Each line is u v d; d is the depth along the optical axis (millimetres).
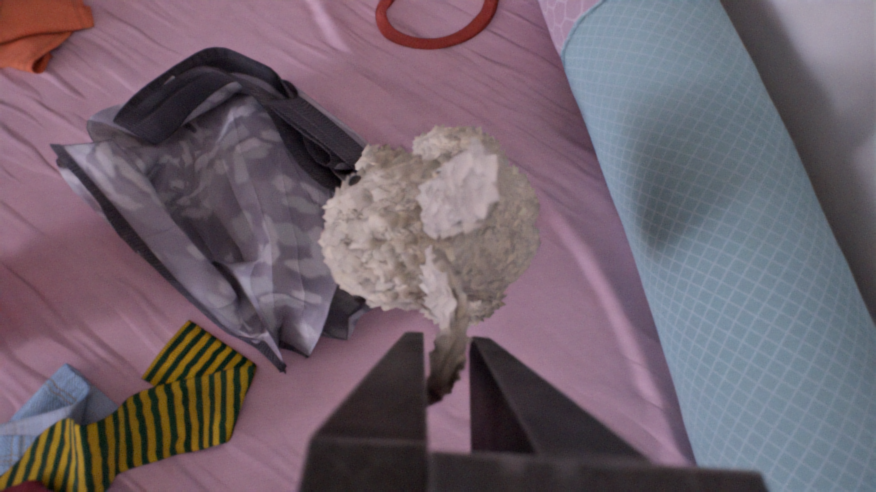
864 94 401
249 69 509
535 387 113
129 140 473
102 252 455
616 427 435
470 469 69
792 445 323
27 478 374
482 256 256
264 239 416
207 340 433
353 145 445
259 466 399
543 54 590
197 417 404
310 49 564
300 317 417
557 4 518
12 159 483
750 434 340
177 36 558
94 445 361
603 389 447
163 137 470
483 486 68
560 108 562
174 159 485
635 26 444
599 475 70
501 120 550
